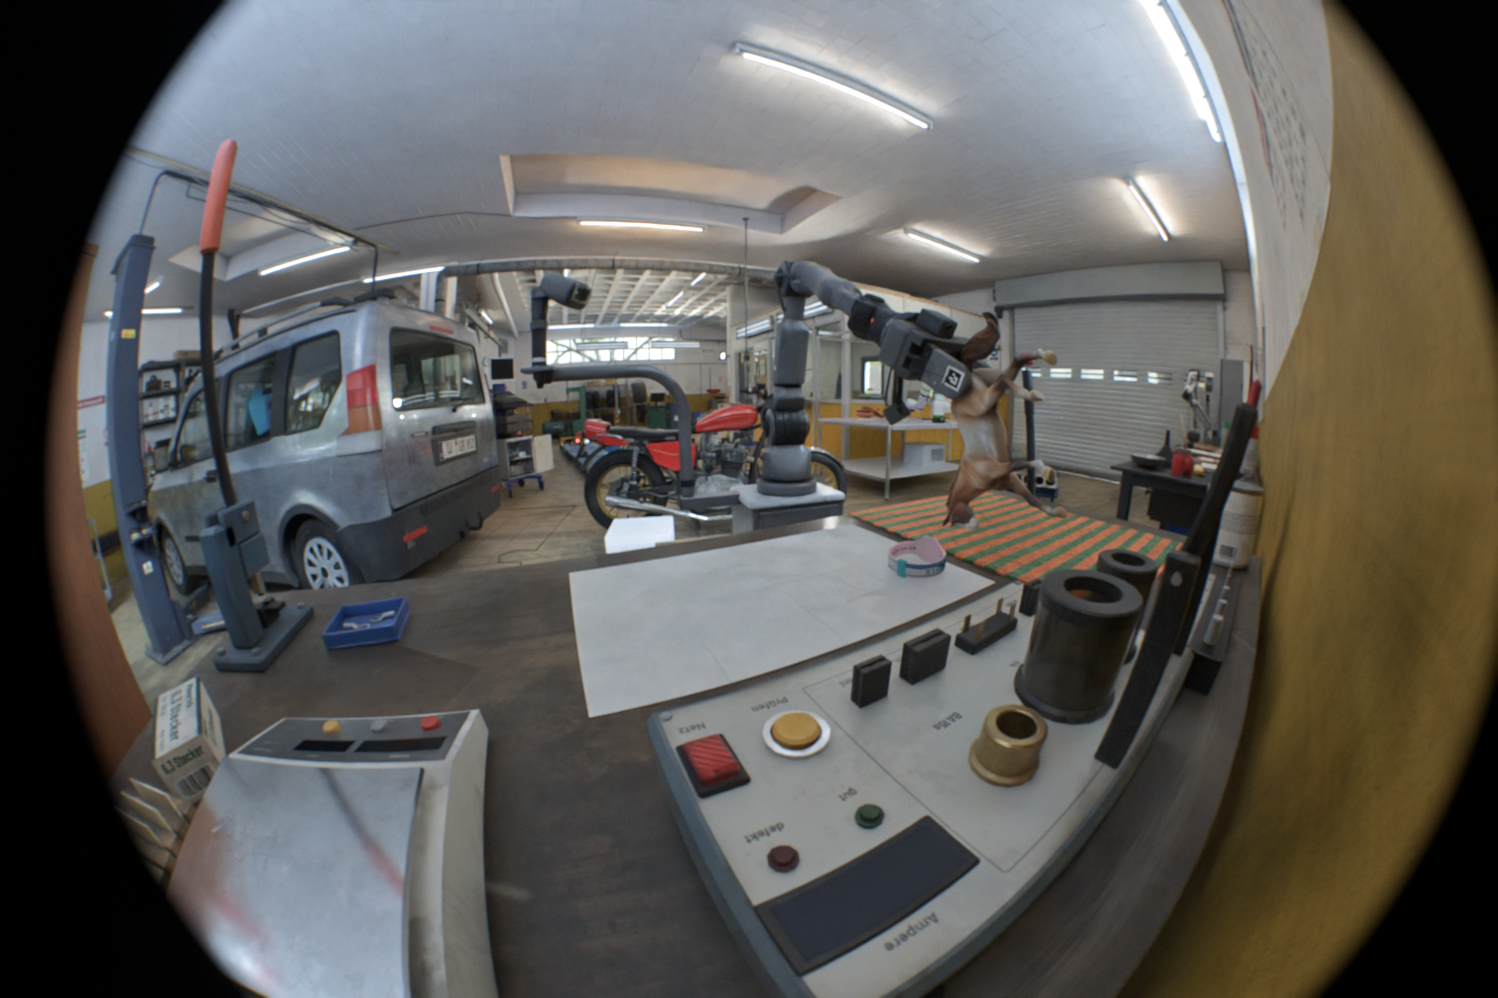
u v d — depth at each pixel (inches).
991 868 3.27
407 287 205.62
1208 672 7.44
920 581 17.54
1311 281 5.80
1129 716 4.11
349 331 51.86
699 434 484.28
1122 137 68.19
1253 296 109.39
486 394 111.31
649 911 4.47
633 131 93.06
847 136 102.17
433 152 71.59
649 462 122.36
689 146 106.22
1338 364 4.25
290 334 46.33
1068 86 57.00
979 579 17.35
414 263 145.28
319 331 49.14
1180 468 38.34
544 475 238.33
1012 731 5.18
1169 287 144.36
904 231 177.43
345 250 101.18
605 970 3.17
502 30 38.81
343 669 8.40
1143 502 157.50
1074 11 32.37
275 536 49.14
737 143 106.73
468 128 68.11
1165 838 4.07
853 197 147.40
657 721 6.23
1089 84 53.06
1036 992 2.31
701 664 12.01
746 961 3.70
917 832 3.97
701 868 4.54
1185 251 122.08
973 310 283.64
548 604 15.20
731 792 4.85
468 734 6.49
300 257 82.80
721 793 4.82
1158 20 22.65
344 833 2.50
